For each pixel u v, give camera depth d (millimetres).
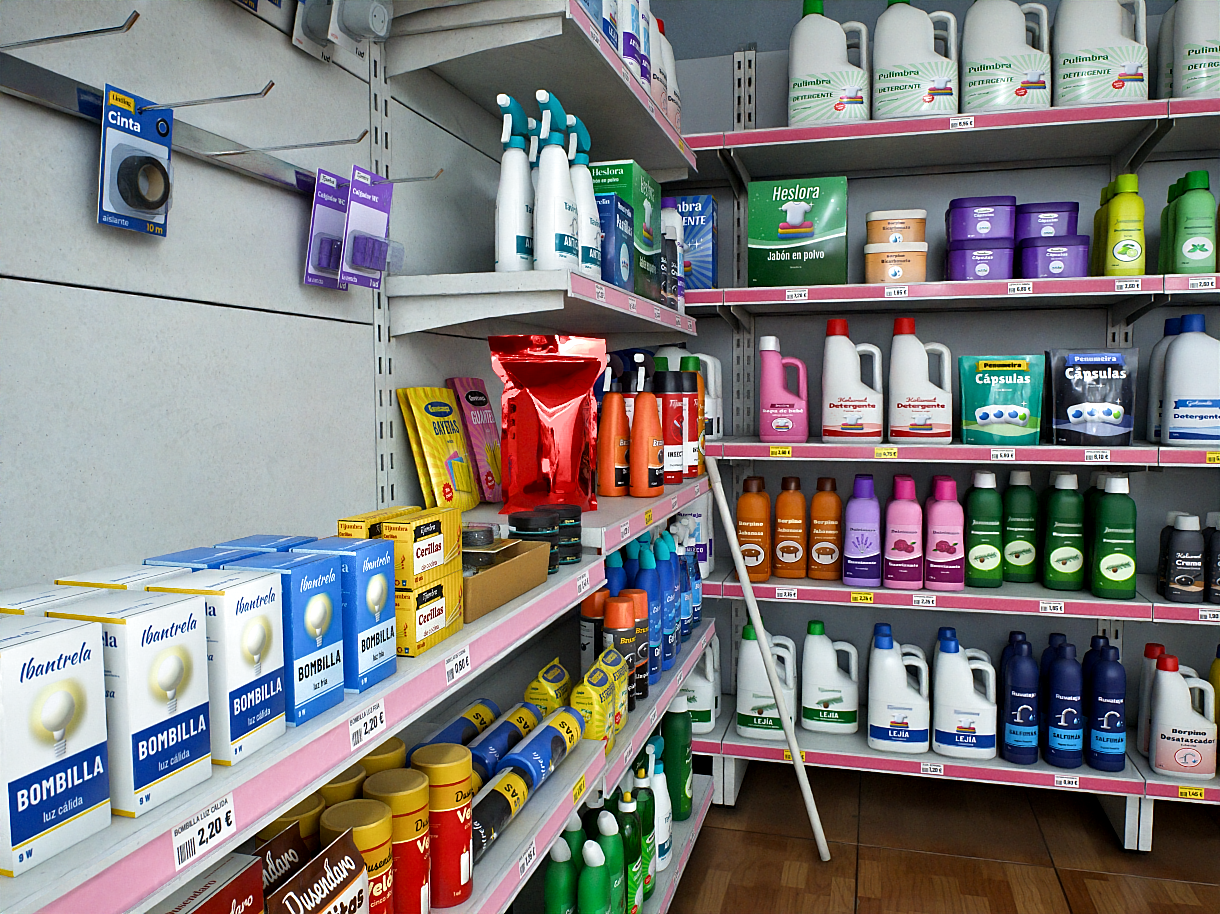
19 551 830
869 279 2287
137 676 521
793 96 2315
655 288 1976
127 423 951
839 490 2685
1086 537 2341
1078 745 2225
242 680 605
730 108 2700
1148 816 2196
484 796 1081
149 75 971
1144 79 2097
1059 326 2499
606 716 1452
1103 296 2264
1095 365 2182
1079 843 2291
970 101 2199
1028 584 2356
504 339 1518
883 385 2633
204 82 1052
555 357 1540
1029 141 2305
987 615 2596
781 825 2406
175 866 526
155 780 534
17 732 456
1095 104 2099
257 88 1143
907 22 2214
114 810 525
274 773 617
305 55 1238
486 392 1775
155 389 988
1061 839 2313
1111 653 2207
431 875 934
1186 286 2073
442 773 926
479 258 1798
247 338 1134
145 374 974
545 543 1185
